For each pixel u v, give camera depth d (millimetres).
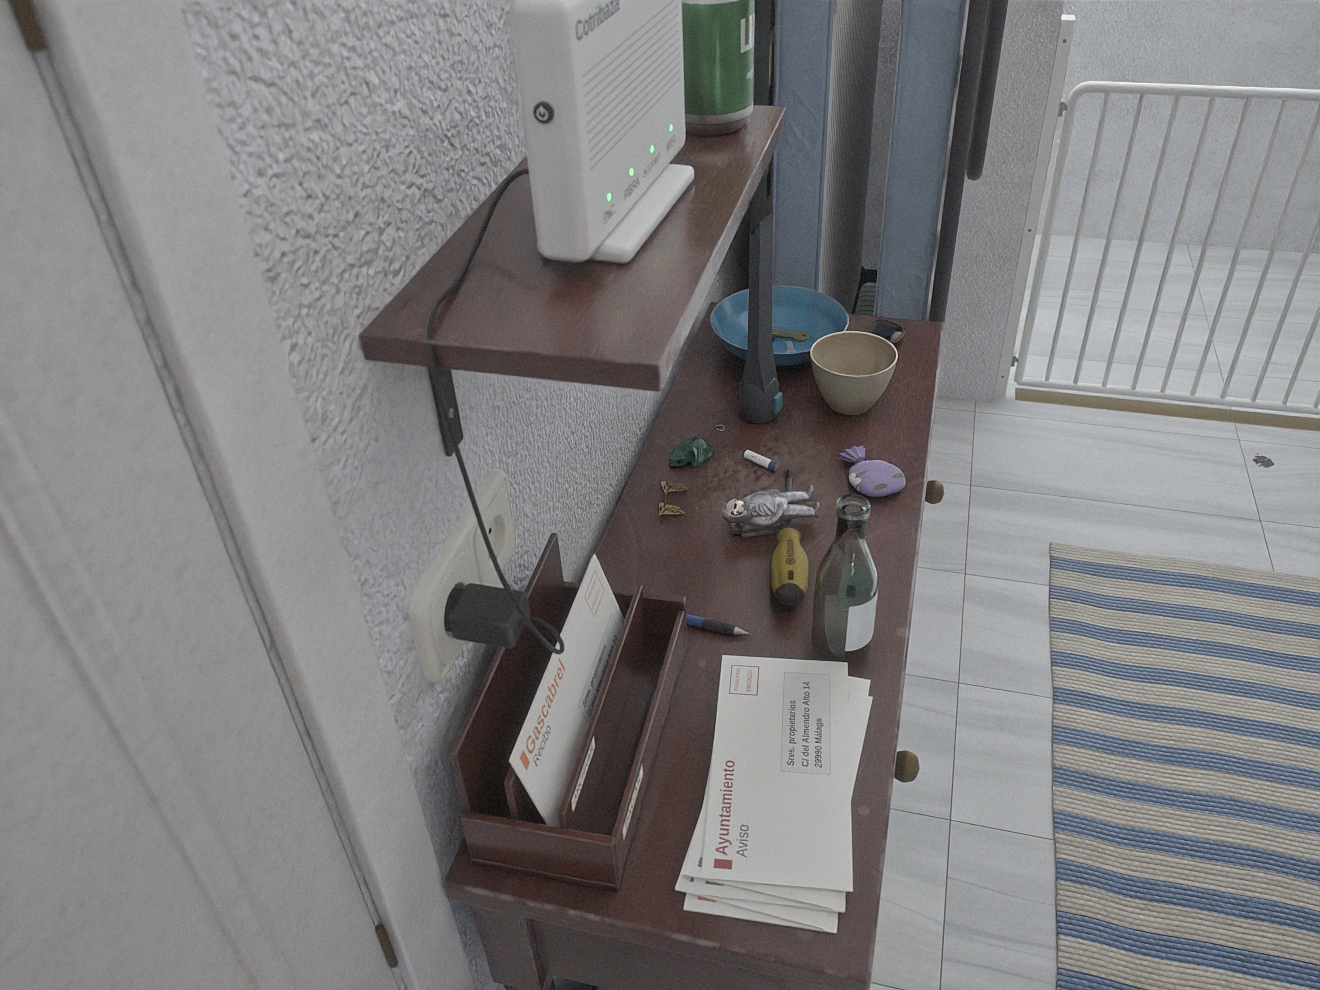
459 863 814
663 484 1165
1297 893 1607
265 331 508
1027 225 2405
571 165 602
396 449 677
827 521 1110
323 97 551
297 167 537
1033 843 1699
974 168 1440
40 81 376
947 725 1889
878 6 1946
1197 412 2592
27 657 403
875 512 1118
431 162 674
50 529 398
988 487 2407
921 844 1706
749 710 902
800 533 1067
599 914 777
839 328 1358
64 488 410
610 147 641
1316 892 1607
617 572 1063
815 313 1407
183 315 451
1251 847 1670
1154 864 1654
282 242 533
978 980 1531
